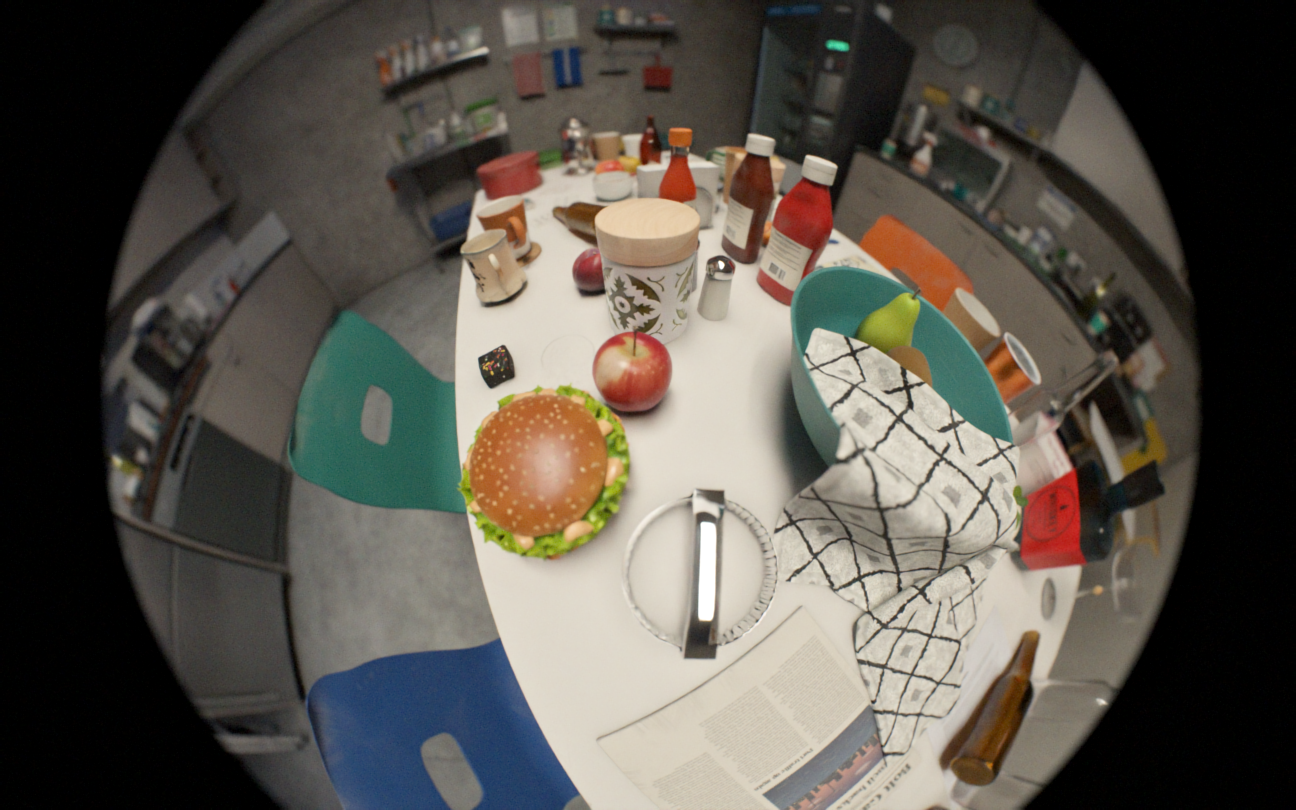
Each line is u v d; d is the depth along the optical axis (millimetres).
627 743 123
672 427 279
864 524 158
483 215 380
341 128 689
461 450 263
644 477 253
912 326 211
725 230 425
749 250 408
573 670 162
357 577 681
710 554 169
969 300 276
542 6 702
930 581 141
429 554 793
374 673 137
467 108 1026
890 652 143
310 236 1064
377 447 361
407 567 751
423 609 676
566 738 125
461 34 644
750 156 301
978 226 715
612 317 325
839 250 494
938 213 903
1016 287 637
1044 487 148
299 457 199
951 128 581
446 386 612
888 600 161
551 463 169
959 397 213
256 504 523
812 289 245
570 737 126
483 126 1171
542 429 180
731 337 343
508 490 161
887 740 86
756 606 187
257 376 711
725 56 1353
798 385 206
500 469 165
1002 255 652
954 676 94
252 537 430
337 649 471
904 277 1309
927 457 143
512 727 239
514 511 158
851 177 1304
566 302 380
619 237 219
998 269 704
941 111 680
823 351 240
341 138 743
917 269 550
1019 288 622
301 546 674
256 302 687
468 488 183
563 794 170
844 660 149
